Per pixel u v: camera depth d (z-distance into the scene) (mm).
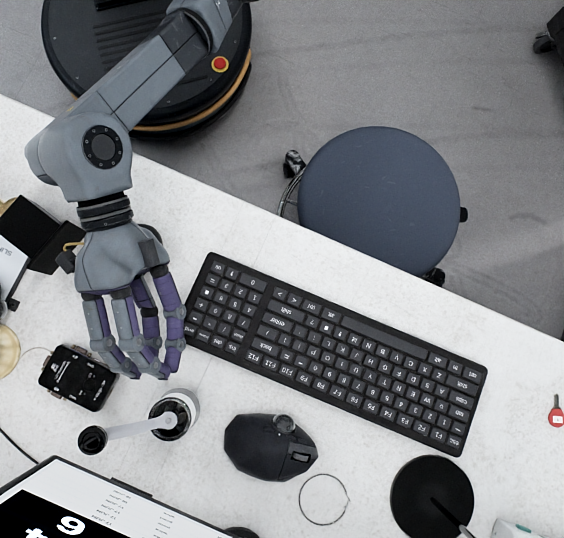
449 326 790
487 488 761
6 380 746
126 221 610
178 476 740
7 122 797
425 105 1799
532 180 1783
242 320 752
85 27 1497
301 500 745
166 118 1491
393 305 790
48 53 1485
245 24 1525
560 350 794
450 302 795
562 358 793
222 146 1741
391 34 1829
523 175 1783
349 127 1774
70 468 617
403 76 1810
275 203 1724
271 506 741
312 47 1806
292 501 744
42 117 801
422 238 1145
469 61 1831
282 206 1438
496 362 787
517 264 1739
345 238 1136
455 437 744
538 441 774
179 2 773
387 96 1796
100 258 581
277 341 752
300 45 1805
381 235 1140
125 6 1512
